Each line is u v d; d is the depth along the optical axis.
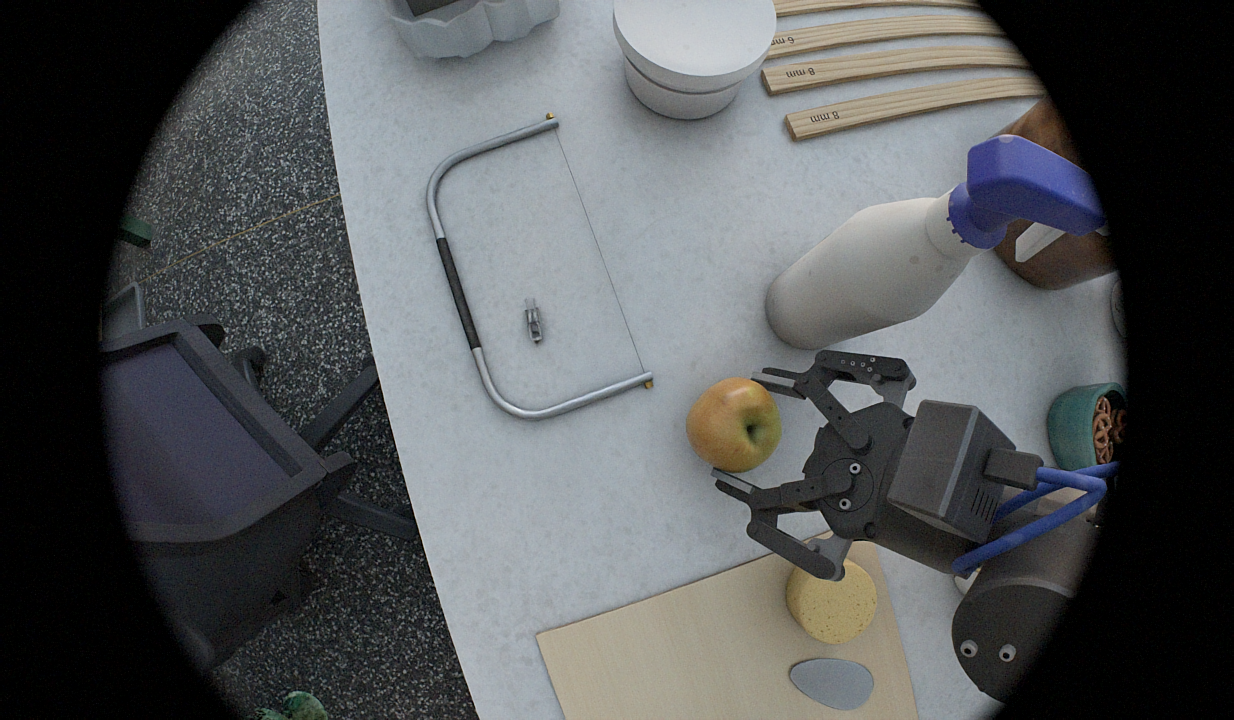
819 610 0.322
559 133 0.391
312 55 1.240
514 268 0.379
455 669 1.081
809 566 0.248
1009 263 0.376
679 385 0.371
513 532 0.359
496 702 0.346
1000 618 0.132
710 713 0.342
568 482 0.363
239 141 1.212
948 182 0.391
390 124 0.391
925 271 0.211
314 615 1.089
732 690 0.344
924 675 0.349
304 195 1.195
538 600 0.354
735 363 0.373
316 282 1.171
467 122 0.392
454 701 1.073
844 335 0.302
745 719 0.342
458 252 0.380
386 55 0.398
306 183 1.198
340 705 1.066
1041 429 0.370
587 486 0.363
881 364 0.263
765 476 0.365
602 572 0.357
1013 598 0.128
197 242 1.181
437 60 0.398
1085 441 0.322
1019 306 0.380
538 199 0.385
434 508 0.360
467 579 0.355
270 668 1.071
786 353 0.374
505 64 0.397
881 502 0.216
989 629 0.136
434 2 0.393
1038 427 0.370
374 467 1.127
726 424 0.300
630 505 0.362
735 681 0.345
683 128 0.392
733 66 0.320
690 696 0.344
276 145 1.210
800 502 0.275
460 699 1.073
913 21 0.402
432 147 0.389
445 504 0.360
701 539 0.360
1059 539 0.136
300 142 1.211
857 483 0.247
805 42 0.396
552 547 0.358
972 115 0.399
